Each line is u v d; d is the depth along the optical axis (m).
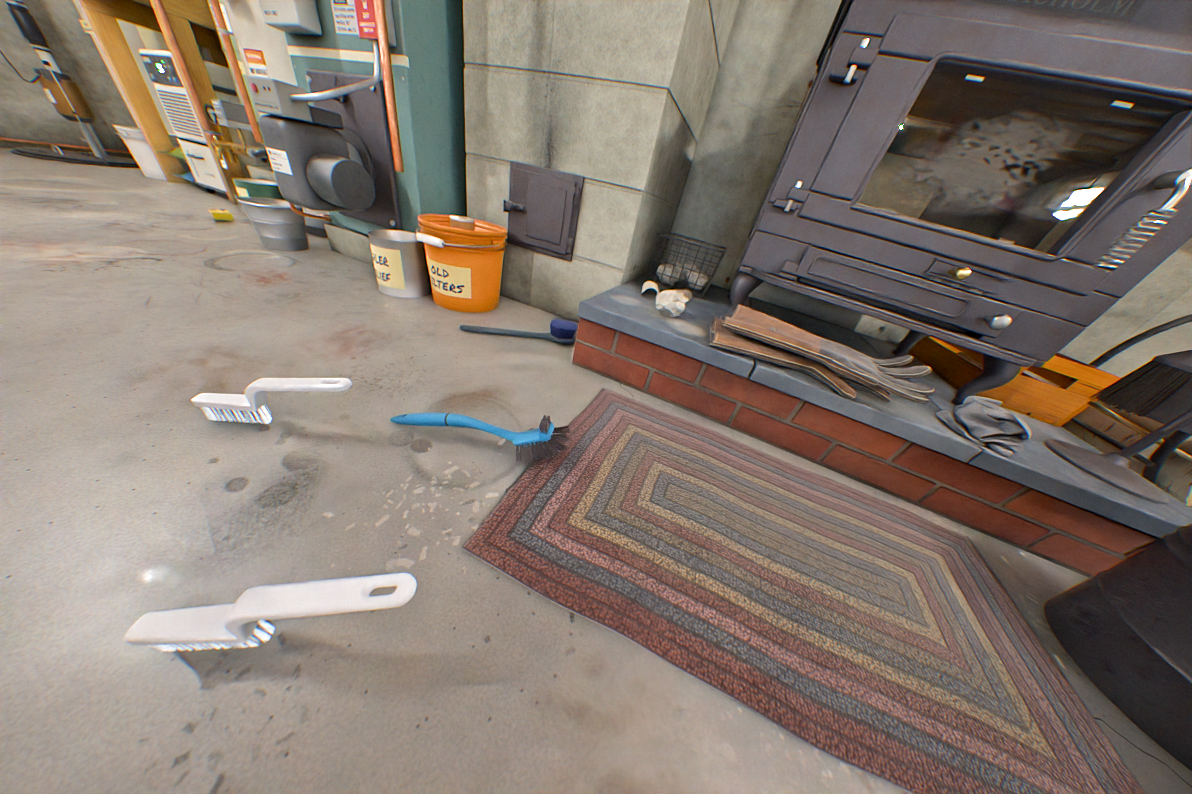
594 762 0.238
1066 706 0.331
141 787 0.182
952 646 0.367
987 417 0.499
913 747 0.276
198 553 0.293
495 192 0.920
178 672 0.226
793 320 1.019
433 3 0.721
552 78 0.721
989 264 0.502
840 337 0.970
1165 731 0.314
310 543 0.325
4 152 1.513
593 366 0.761
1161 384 0.468
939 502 0.577
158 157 1.564
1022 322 0.539
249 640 0.234
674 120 0.754
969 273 0.509
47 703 0.198
